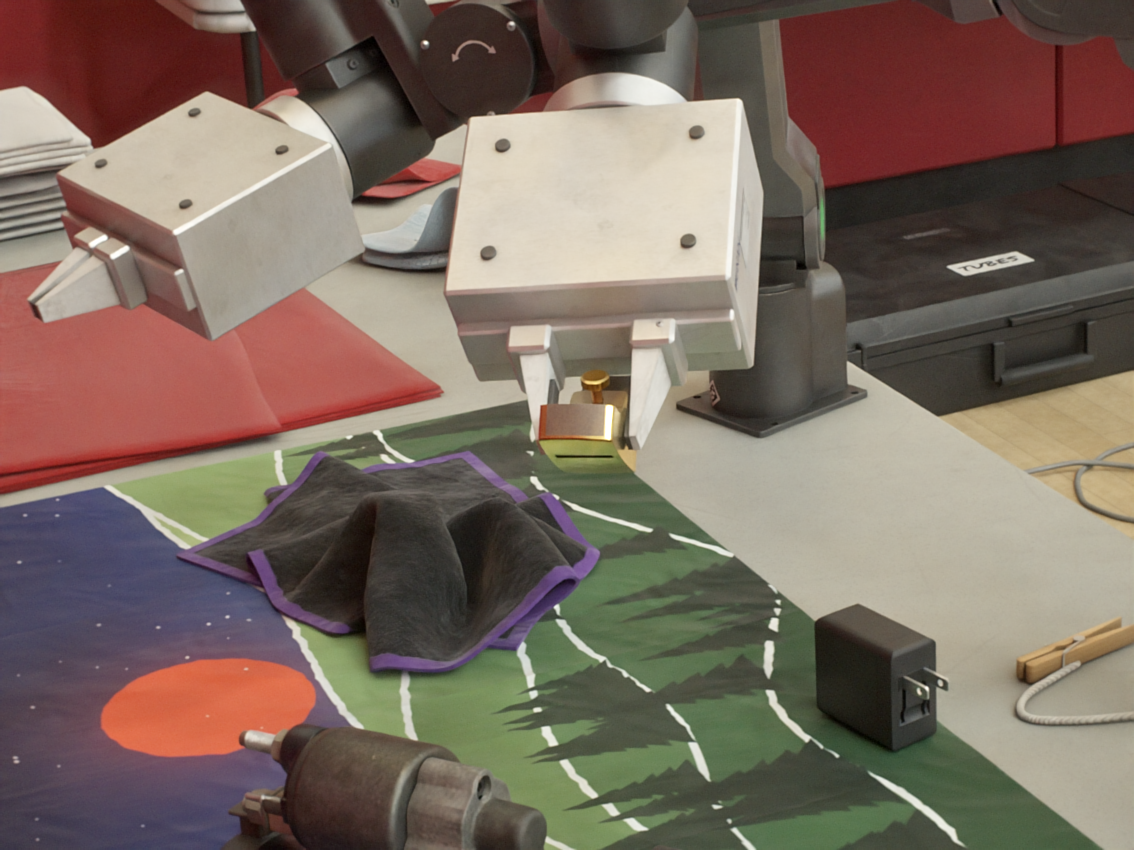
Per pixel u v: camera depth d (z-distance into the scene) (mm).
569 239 1005
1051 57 4371
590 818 1223
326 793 1020
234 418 1710
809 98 4223
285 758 1047
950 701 1308
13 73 3725
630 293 992
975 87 4334
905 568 1455
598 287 991
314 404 1732
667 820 1217
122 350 1852
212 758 1299
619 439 972
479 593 1437
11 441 1691
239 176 1196
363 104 1250
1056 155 4494
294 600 1449
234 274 1193
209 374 1792
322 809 1020
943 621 1391
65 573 1517
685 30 1080
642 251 994
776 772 1252
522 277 999
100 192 1215
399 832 1009
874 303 3605
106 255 1195
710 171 1010
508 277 1000
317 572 1454
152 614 1458
